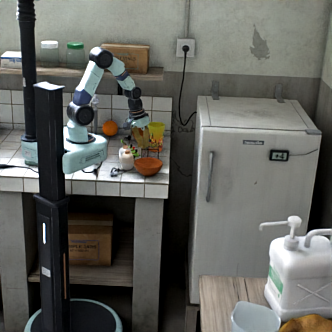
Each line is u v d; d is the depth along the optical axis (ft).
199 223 7.894
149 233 8.015
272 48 8.800
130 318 9.308
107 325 8.089
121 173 7.831
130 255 9.110
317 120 9.020
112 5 8.628
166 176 7.795
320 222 8.565
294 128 7.557
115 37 8.809
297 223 5.172
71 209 9.969
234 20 8.657
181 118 9.275
